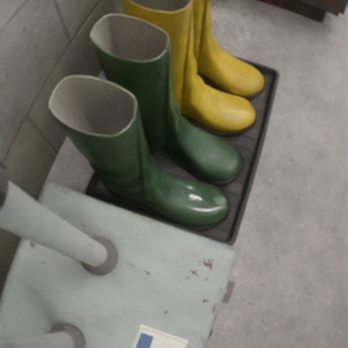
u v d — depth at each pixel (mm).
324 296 679
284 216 753
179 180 712
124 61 482
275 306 681
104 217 524
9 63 527
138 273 491
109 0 796
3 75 523
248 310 682
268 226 747
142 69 494
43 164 771
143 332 458
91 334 458
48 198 538
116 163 527
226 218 725
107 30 524
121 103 504
